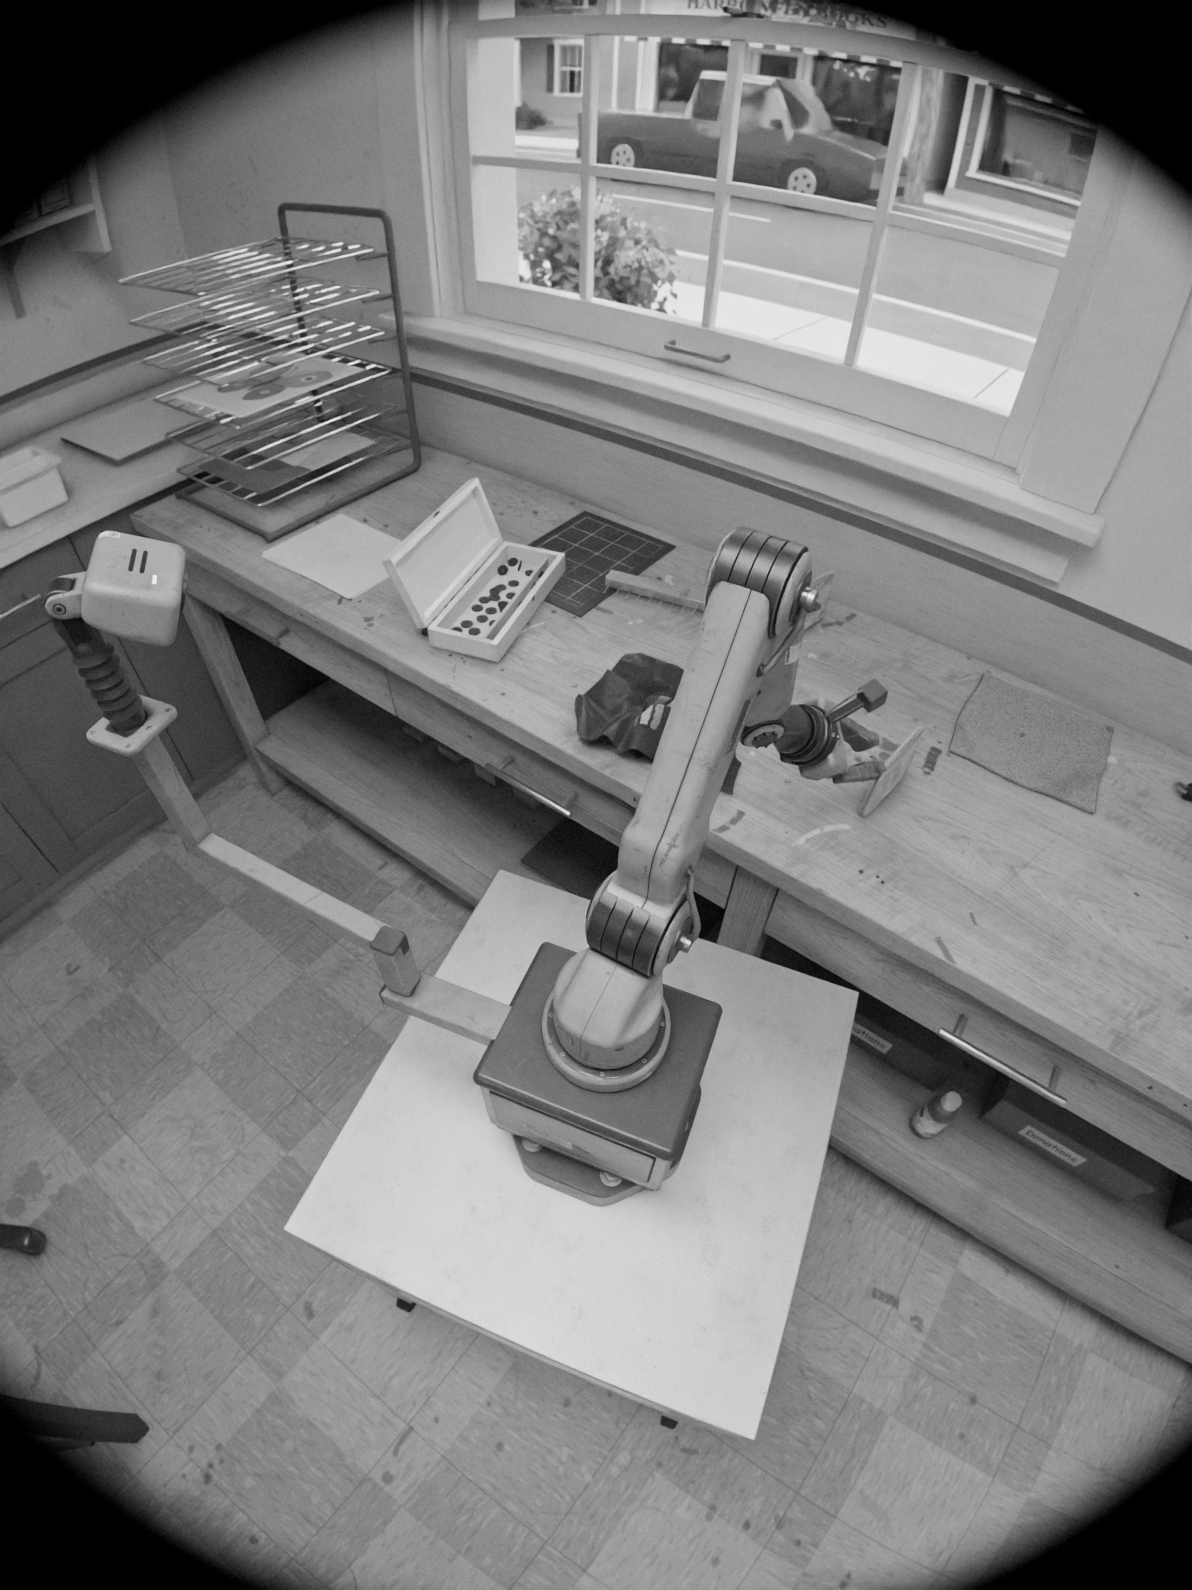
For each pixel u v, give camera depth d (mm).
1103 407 878
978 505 1061
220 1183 1411
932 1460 1146
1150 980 825
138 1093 1516
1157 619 1014
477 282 1384
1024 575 1098
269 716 2083
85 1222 1335
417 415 1646
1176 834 978
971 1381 1231
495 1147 848
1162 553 956
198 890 1865
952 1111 1248
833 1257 1378
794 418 1123
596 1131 665
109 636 1575
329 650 1314
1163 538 944
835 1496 1113
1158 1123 812
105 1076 1534
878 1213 1433
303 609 1232
